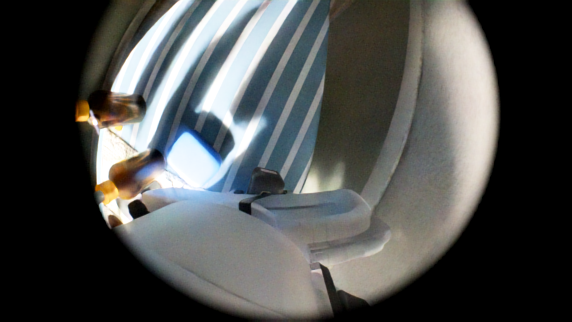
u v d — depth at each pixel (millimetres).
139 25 785
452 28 119
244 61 205
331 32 686
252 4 203
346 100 339
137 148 166
